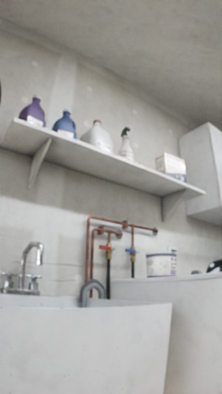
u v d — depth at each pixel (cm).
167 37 151.3
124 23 142.6
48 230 119.6
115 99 175.8
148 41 155.7
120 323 57.6
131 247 143.6
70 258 122.6
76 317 51.4
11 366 40.7
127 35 151.8
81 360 49.5
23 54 136.7
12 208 111.5
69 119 125.8
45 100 138.2
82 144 113.4
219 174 173.8
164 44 157.2
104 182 148.7
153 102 205.1
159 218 169.6
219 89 194.9
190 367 73.9
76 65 161.5
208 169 179.7
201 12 129.4
